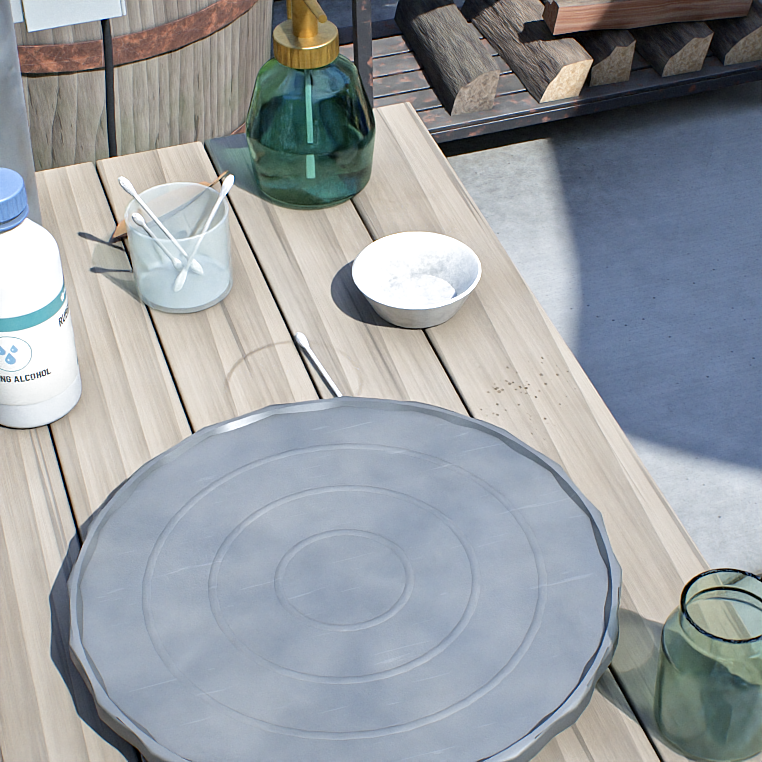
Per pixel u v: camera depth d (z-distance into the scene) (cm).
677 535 86.6
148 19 235.4
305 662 77.7
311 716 75.5
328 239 106.1
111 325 100.2
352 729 74.9
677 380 231.6
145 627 79.5
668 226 257.9
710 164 270.0
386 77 274.4
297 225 107.2
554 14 266.6
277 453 88.1
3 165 100.9
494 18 281.4
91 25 232.8
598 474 90.0
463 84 263.2
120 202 109.5
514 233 257.4
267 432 89.3
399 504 85.2
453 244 101.5
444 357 97.4
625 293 246.0
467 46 268.3
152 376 96.7
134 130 246.2
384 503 85.2
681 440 222.7
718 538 209.5
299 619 79.6
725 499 214.5
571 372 96.2
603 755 76.6
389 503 85.2
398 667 77.4
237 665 77.7
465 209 108.1
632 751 76.7
